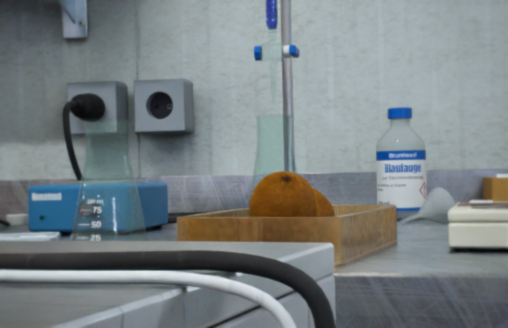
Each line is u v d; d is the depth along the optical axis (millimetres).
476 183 1146
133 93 1267
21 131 1300
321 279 410
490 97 1173
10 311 234
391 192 1025
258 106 1232
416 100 1190
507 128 1169
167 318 259
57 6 1289
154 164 1261
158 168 1259
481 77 1174
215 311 292
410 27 1192
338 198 1180
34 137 1298
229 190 1209
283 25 932
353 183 1176
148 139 1262
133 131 1267
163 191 977
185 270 319
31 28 1299
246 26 1237
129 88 1268
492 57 1173
